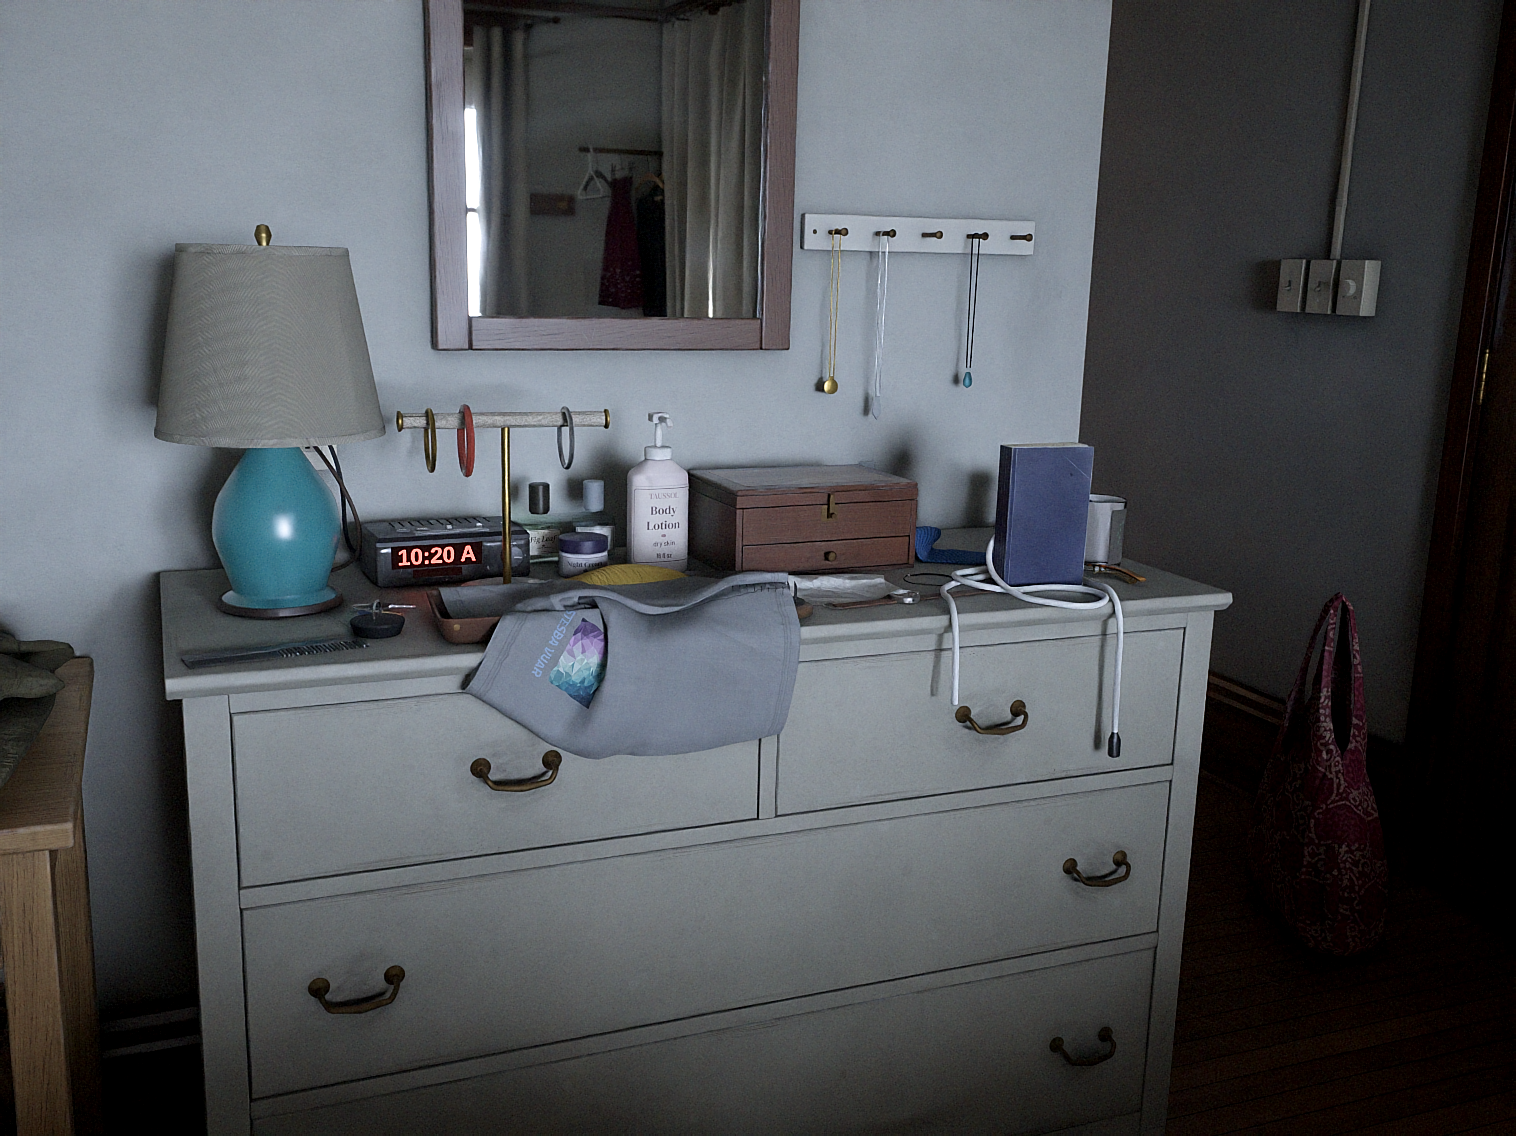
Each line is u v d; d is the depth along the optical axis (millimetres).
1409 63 2958
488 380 1917
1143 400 3806
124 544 1790
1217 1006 2521
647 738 1525
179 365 1493
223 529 1561
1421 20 2926
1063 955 1856
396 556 1718
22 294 1691
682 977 1650
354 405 1540
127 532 1788
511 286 1889
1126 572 1852
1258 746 3452
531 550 1867
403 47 1791
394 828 1483
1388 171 3022
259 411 1477
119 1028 1899
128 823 1862
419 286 1858
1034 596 1771
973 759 1740
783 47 1949
